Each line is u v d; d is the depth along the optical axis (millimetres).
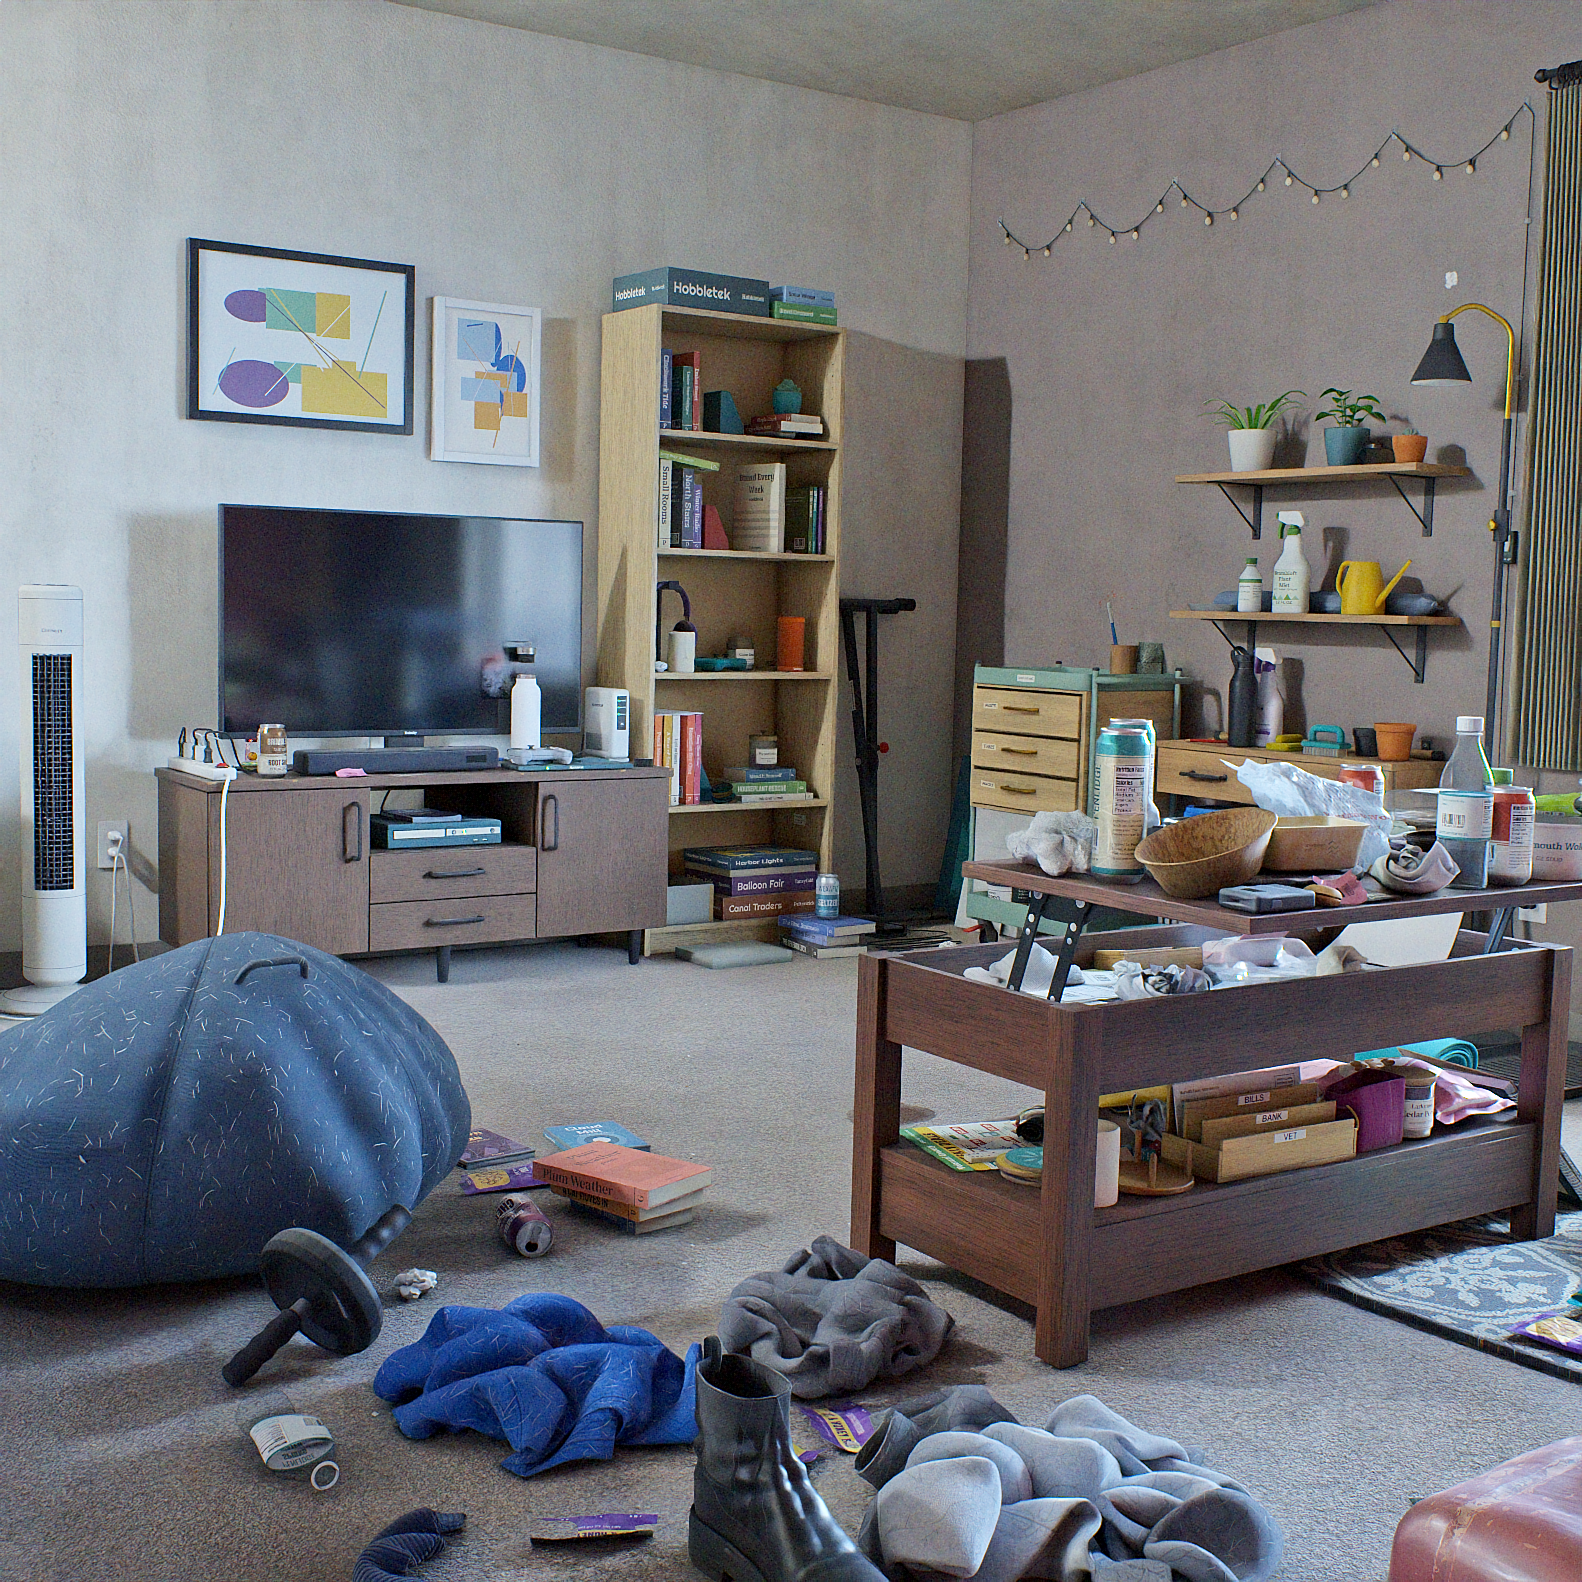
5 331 4463
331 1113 2534
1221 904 2195
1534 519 4319
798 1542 1805
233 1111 2459
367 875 4593
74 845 4371
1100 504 5563
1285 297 4976
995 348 5920
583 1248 2855
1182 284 5271
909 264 5887
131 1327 2501
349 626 4774
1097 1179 2486
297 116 4797
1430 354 4320
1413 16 4621
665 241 5409
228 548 4588
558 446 5283
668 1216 2961
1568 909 4358
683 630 5346
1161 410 5352
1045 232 5717
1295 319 4951
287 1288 2444
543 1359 2227
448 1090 2794
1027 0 4759
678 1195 2940
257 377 4779
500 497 5201
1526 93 4376
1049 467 5736
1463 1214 2888
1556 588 4284
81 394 4571
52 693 4308
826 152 5681
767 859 5444
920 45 5166
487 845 4828
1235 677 4902
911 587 6004
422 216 5004
